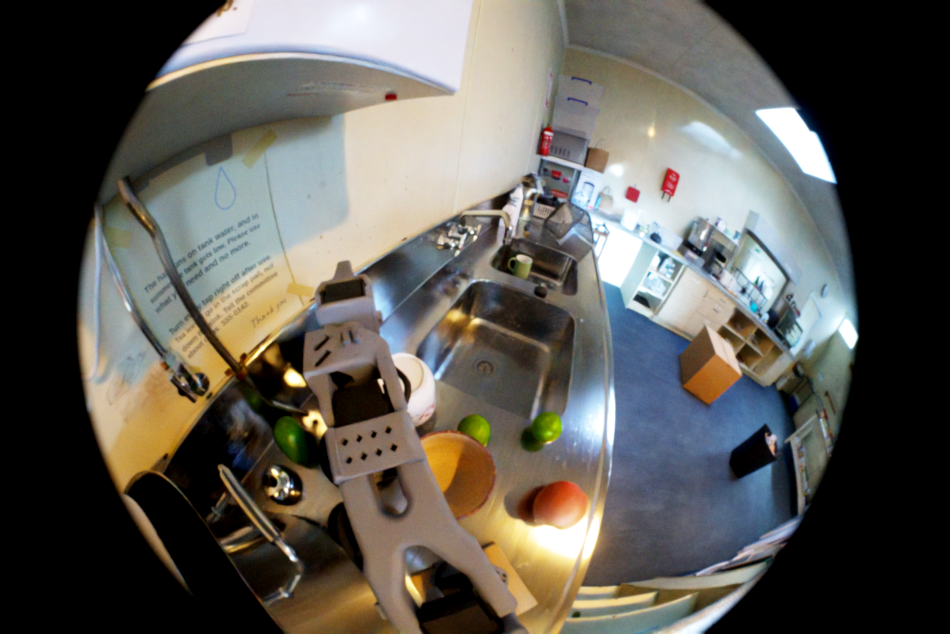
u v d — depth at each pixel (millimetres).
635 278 2243
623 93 1233
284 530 106
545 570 169
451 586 95
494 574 55
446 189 577
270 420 254
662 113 1130
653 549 496
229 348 177
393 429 100
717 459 828
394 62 75
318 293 145
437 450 293
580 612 219
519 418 375
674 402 1346
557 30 703
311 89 76
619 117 1463
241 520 65
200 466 102
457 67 120
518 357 704
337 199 282
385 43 59
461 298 641
